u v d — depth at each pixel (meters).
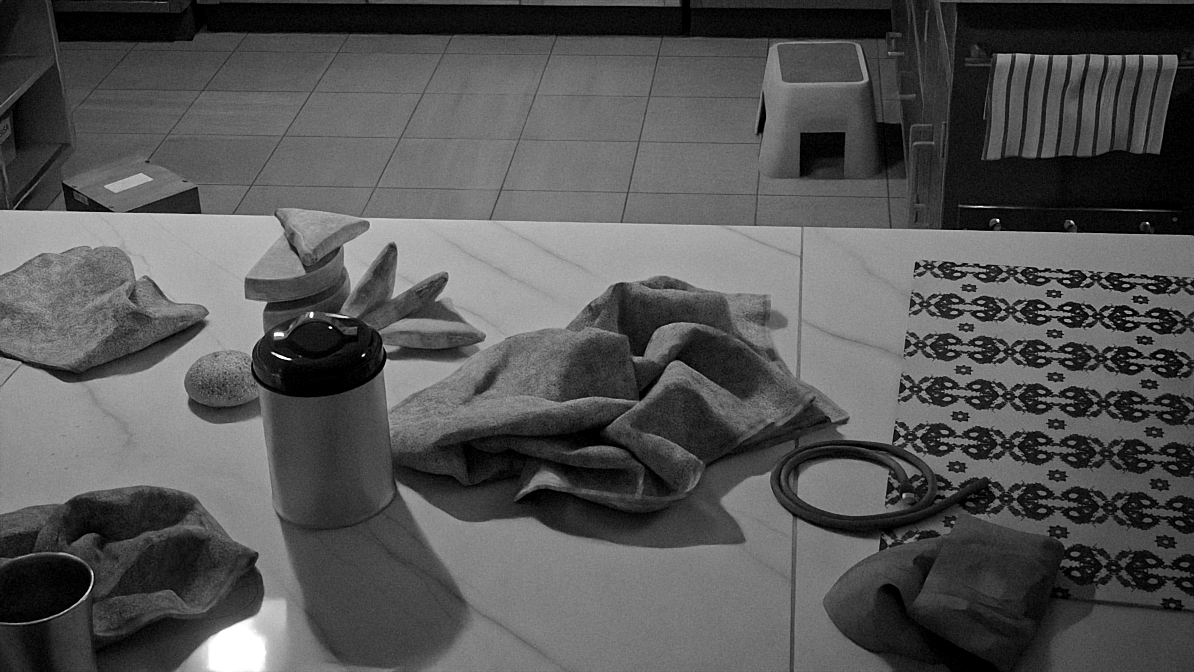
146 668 1.372
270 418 1.491
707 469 1.585
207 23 5.347
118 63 5.143
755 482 1.566
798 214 4.164
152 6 5.195
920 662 1.352
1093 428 1.620
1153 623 1.385
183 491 1.549
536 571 1.464
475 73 4.996
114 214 2.076
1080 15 2.852
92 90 4.966
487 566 1.471
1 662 1.290
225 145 4.607
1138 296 1.831
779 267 1.915
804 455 1.588
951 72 2.922
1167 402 1.655
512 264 1.938
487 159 4.485
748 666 1.354
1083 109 2.861
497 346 1.714
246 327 1.833
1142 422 1.626
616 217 4.177
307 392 1.458
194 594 1.433
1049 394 1.672
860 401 1.676
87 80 5.033
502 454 1.587
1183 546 1.464
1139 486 1.539
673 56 5.067
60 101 4.275
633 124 4.652
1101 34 2.863
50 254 1.915
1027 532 1.486
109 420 1.685
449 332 1.764
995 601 1.381
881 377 1.713
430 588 1.448
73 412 1.699
